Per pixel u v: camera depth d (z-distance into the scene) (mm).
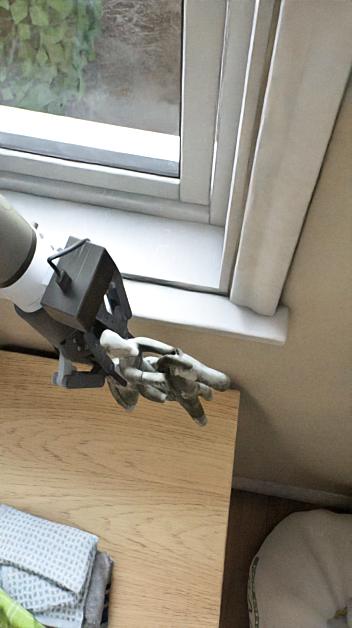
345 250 828
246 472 1838
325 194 740
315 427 1420
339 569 1513
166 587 1166
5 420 1233
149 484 1208
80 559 1120
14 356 1262
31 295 785
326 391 1236
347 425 1376
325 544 1559
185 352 1185
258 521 1936
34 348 1285
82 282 741
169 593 1164
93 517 1192
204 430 1233
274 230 785
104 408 1240
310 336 1050
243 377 1243
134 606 1158
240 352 1146
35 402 1241
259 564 1650
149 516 1194
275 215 761
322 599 1486
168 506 1199
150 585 1166
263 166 696
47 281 767
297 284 917
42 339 1239
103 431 1230
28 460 1215
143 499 1201
